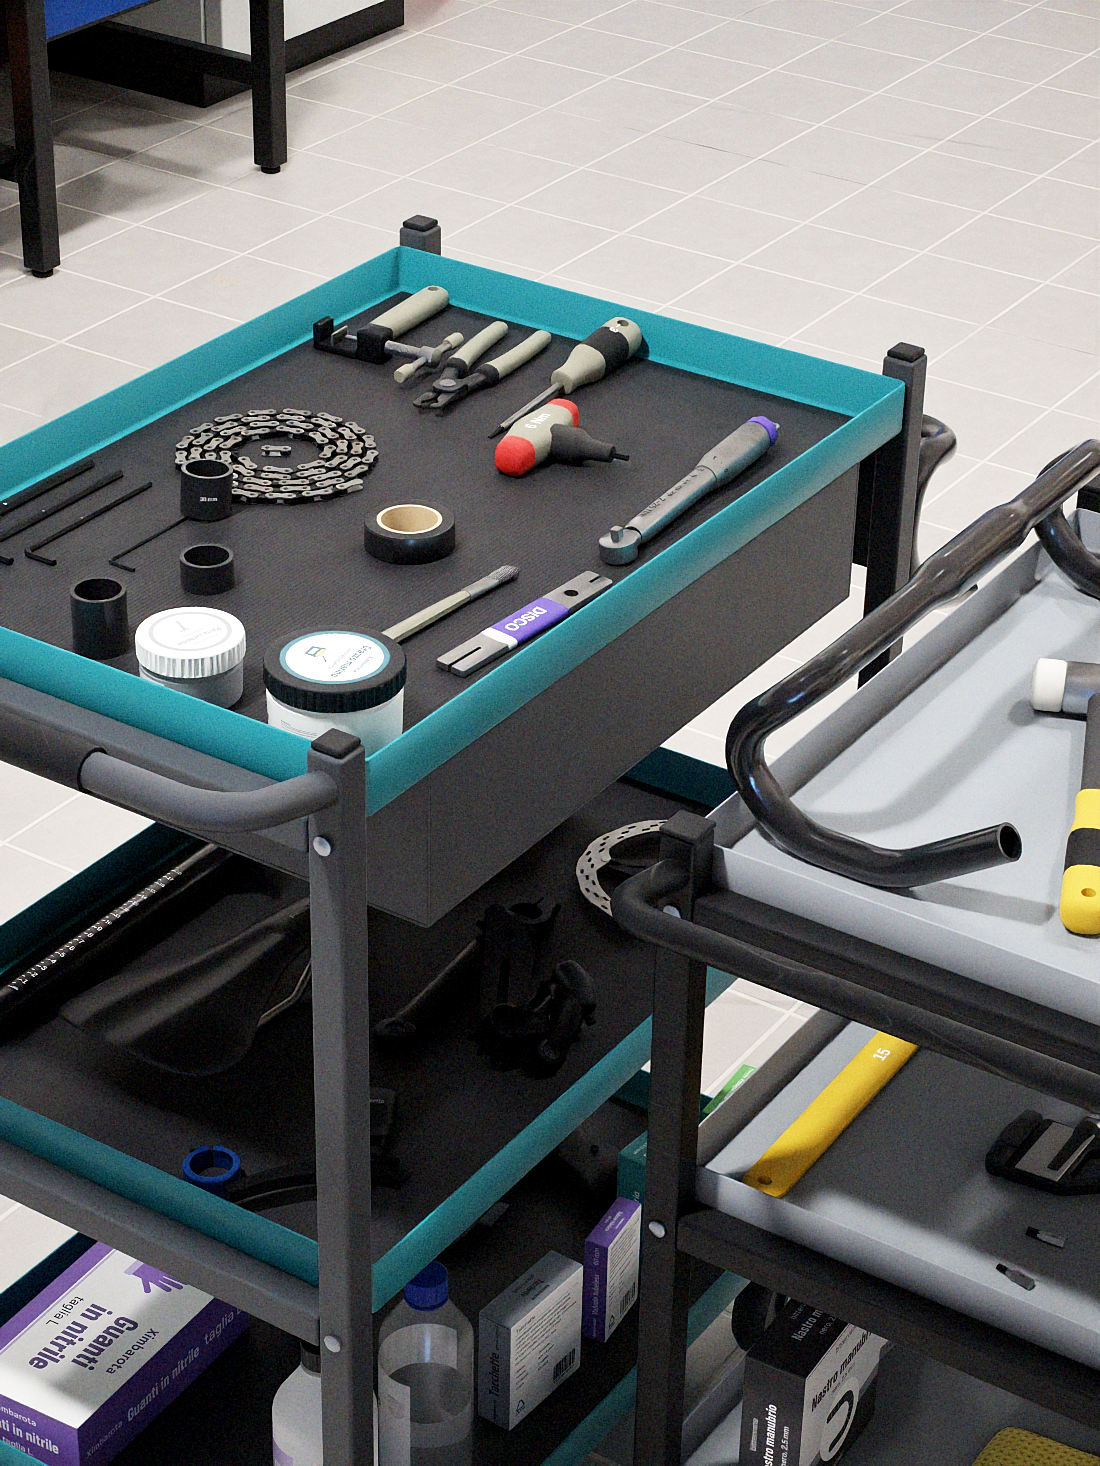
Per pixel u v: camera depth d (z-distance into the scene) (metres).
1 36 4.533
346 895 1.769
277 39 4.928
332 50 5.559
